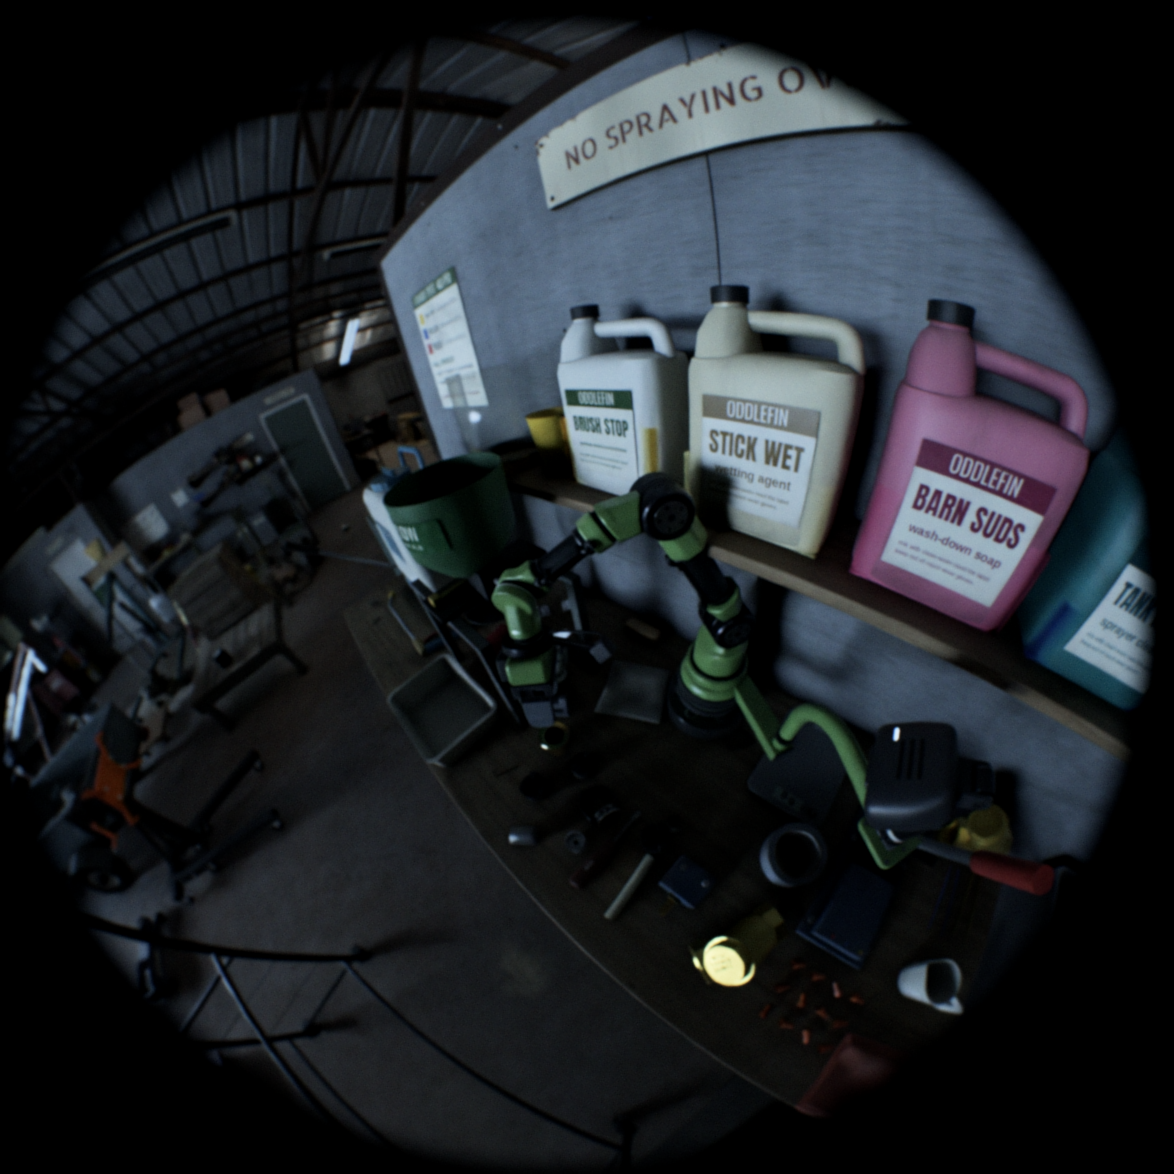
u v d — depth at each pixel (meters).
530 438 0.824
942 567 0.234
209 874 1.090
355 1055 0.555
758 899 0.412
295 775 1.621
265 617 2.240
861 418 0.328
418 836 1.341
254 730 1.906
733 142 0.185
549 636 0.444
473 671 0.906
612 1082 0.521
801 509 0.330
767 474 0.339
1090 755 0.169
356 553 3.658
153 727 1.861
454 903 1.103
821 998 0.255
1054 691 0.148
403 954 0.927
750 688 0.572
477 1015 0.746
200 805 1.433
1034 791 0.265
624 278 0.427
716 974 0.285
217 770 1.650
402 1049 0.611
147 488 3.191
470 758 0.714
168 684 2.338
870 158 0.119
